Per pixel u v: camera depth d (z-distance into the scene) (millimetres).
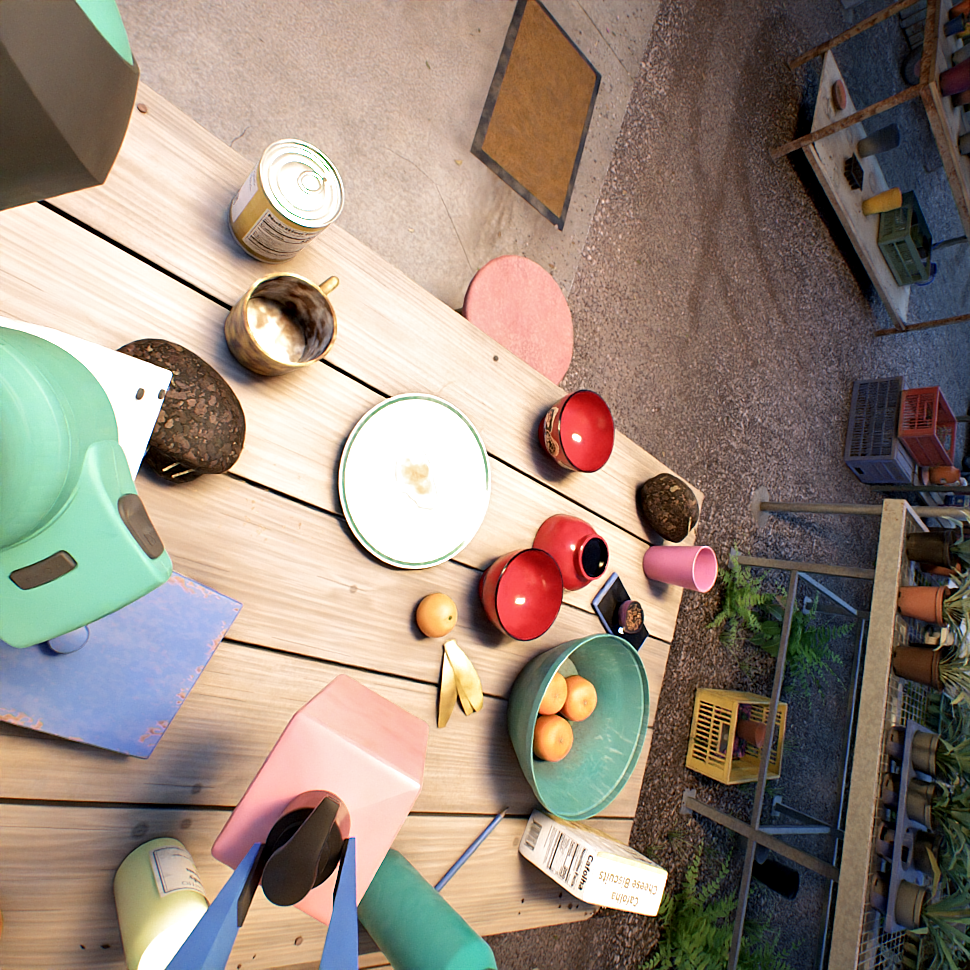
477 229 1681
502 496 770
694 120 2518
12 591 215
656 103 2320
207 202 533
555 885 822
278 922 562
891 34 4574
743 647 2721
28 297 446
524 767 685
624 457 946
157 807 500
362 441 620
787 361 3113
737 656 2682
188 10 1179
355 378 636
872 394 3868
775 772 2521
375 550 623
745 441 2765
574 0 1990
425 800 679
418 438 677
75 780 459
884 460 3476
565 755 814
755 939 2528
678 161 2423
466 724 722
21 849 435
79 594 225
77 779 460
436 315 704
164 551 251
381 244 1469
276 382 574
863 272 3981
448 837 699
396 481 655
